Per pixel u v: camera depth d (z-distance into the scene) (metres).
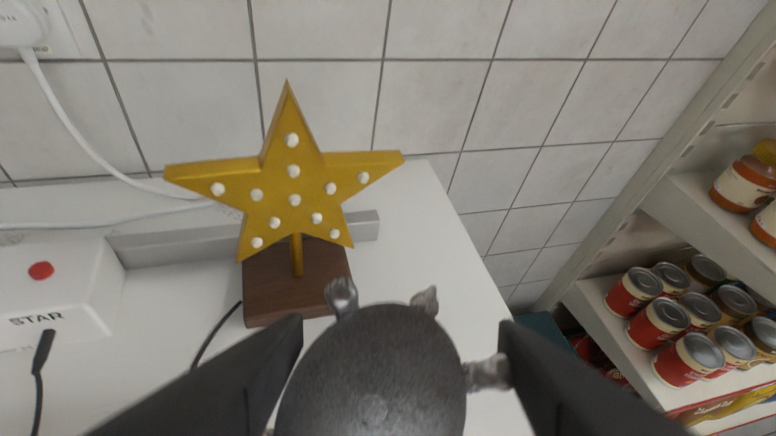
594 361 1.070
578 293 0.968
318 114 0.506
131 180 0.457
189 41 0.406
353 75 0.479
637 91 0.616
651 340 0.830
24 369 0.327
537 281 1.030
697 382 0.822
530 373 0.117
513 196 0.736
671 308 0.816
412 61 0.484
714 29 0.564
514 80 0.543
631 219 0.821
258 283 0.385
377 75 0.487
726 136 0.721
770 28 0.552
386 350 0.141
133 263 0.397
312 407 0.132
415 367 0.139
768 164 0.603
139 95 0.433
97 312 0.329
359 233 0.451
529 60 0.525
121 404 0.317
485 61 0.510
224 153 0.514
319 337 0.144
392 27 0.448
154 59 0.410
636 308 0.876
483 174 0.670
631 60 0.568
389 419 0.131
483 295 0.431
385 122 0.541
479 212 0.746
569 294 0.999
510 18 0.475
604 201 0.826
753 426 1.279
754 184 0.621
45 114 0.424
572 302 0.992
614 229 0.840
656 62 0.583
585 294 0.951
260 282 0.386
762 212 0.619
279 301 0.373
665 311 0.809
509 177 0.692
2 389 0.315
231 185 0.287
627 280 0.864
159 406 0.092
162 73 0.423
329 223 0.344
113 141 0.465
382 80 0.493
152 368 0.339
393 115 0.536
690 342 0.765
